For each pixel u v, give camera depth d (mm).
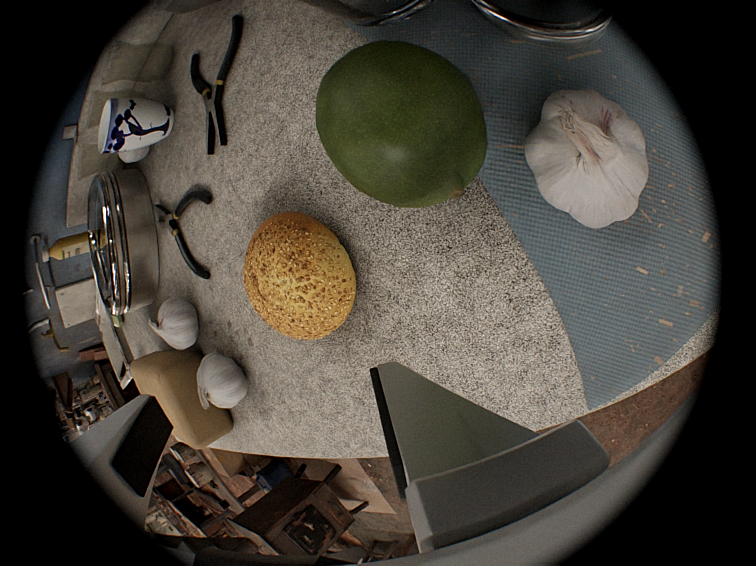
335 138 97
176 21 238
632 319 107
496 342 147
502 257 138
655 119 81
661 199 90
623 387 113
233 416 305
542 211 122
